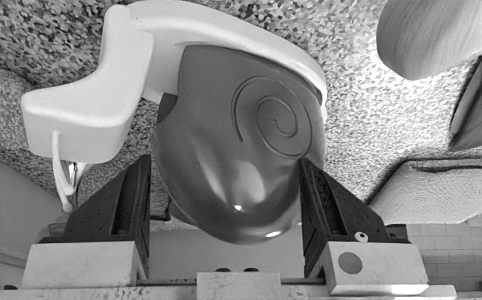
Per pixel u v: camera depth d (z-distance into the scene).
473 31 0.110
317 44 0.171
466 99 0.205
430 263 1.725
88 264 0.123
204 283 0.111
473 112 0.207
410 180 0.310
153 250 0.565
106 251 0.126
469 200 0.355
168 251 0.563
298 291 0.124
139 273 0.142
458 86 0.201
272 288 0.112
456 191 0.332
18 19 0.148
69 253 0.125
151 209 0.438
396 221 0.432
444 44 0.112
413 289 0.135
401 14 0.115
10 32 0.155
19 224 0.306
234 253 0.557
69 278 0.120
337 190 0.158
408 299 0.142
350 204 0.153
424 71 0.122
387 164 0.318
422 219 0.424
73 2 0.141
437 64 0.118
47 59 0.173
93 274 0.122
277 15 0.153
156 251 0.564
